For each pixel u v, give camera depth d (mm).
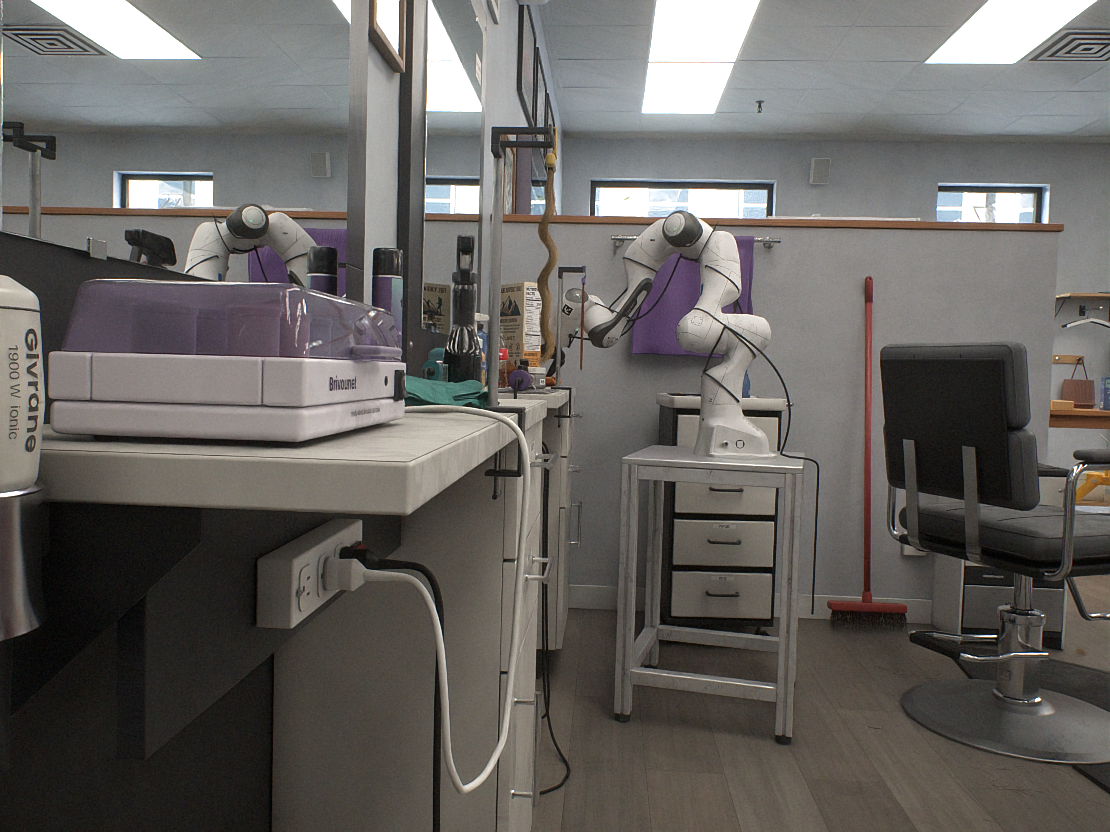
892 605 3212
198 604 598
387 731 1204
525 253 3433
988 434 2156
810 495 3403
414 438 661
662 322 3319
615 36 5615
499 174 1086
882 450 3379
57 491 509
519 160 4228
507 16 3765
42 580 519
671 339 3319
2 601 444
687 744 2223
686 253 2584
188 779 972
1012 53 5691
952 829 1838
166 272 890
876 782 2043
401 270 1512
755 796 1958
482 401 1086
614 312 2694
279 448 555
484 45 2955
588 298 2695
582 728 2305
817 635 3194
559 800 1916
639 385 3427
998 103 6749
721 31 5460
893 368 2418
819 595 3409
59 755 738
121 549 515
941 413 2284
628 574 2332
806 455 3398
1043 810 1931
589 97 6880
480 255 3010
